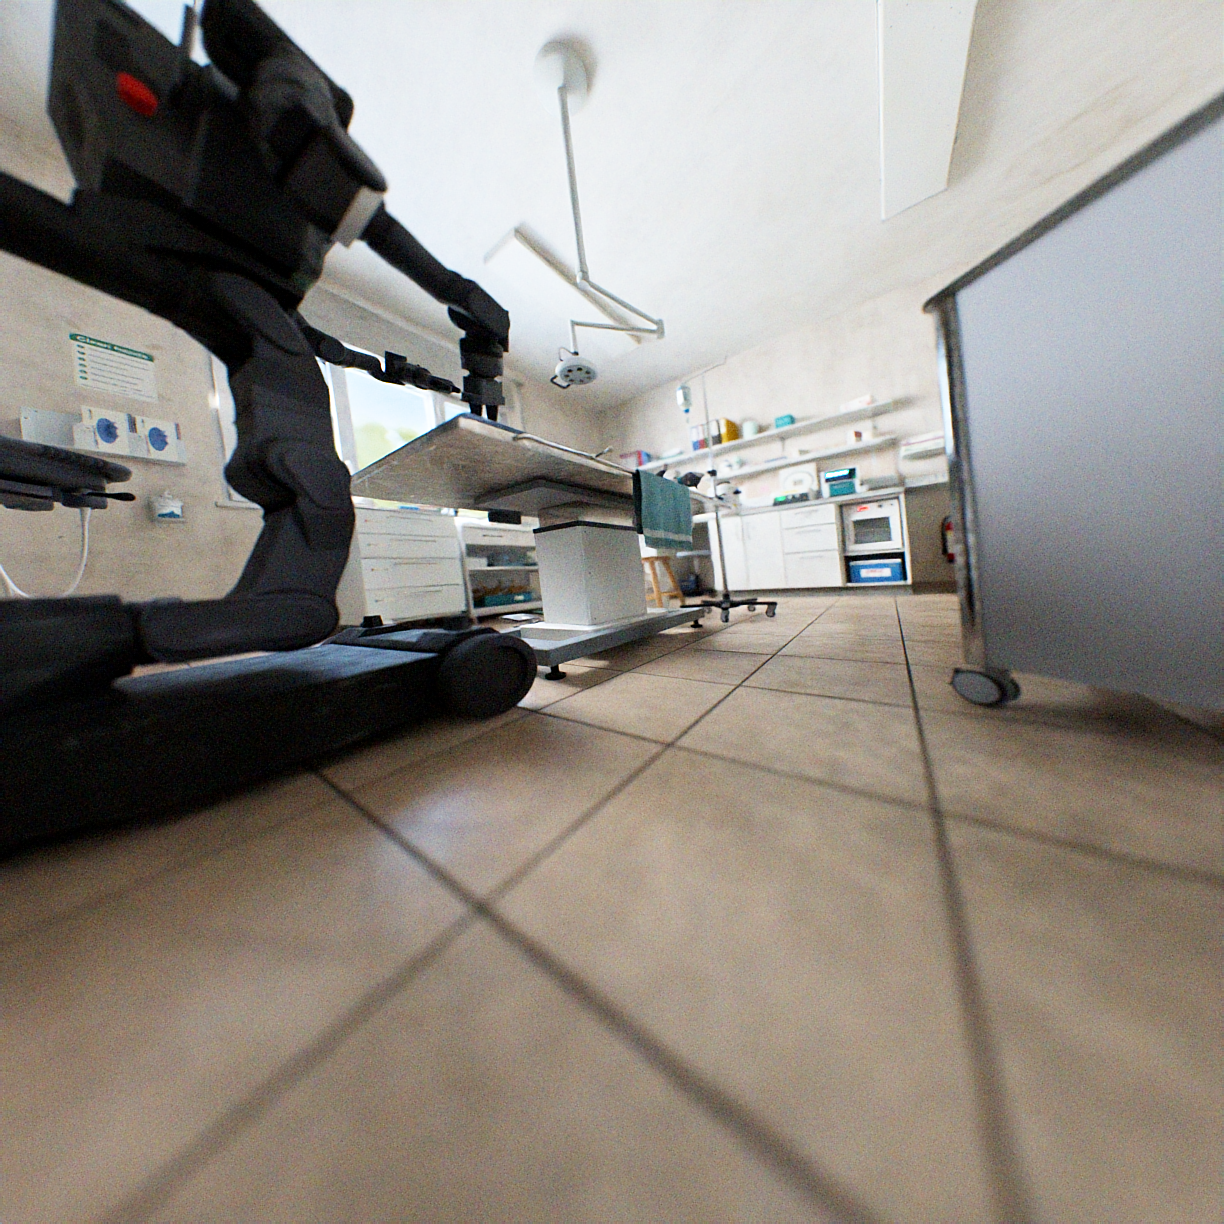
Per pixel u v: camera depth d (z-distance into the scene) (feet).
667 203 6.287
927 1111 0.538
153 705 1.460
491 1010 0.701
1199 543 1.259
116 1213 0.495
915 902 0.863
